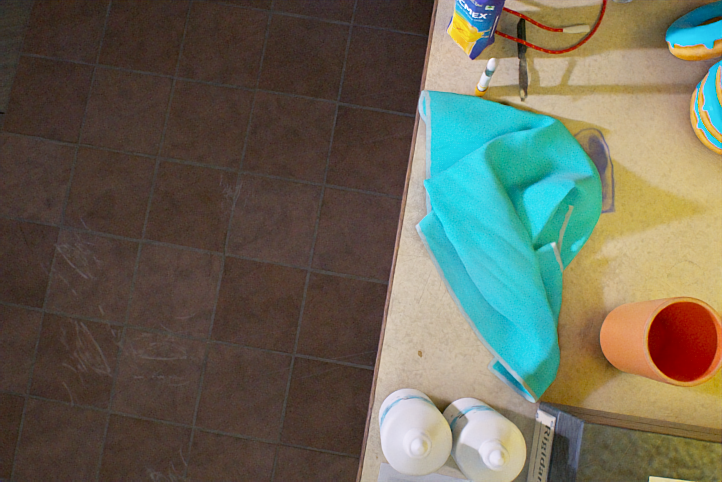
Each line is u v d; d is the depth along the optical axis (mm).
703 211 743
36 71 1690
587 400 722
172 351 1619
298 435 1598
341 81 1689
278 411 1605
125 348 1619
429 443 552
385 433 579
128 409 1604
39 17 1706
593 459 563
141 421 1601
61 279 1637
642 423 632
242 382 1611
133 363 1616
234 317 1627
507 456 551
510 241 714
